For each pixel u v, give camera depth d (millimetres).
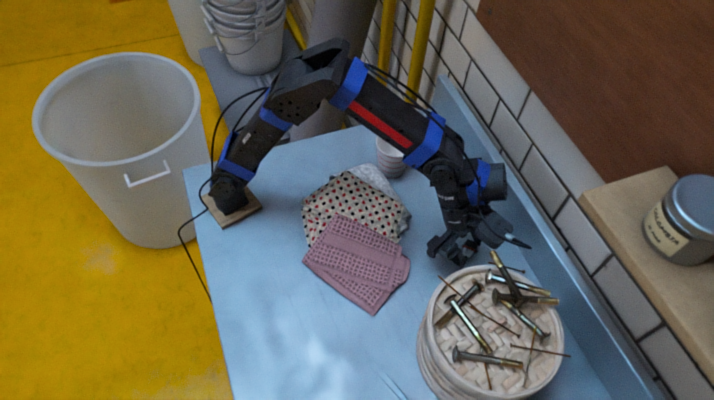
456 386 739
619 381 813
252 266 950
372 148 1126
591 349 860
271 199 1036
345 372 849
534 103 911
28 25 2647
